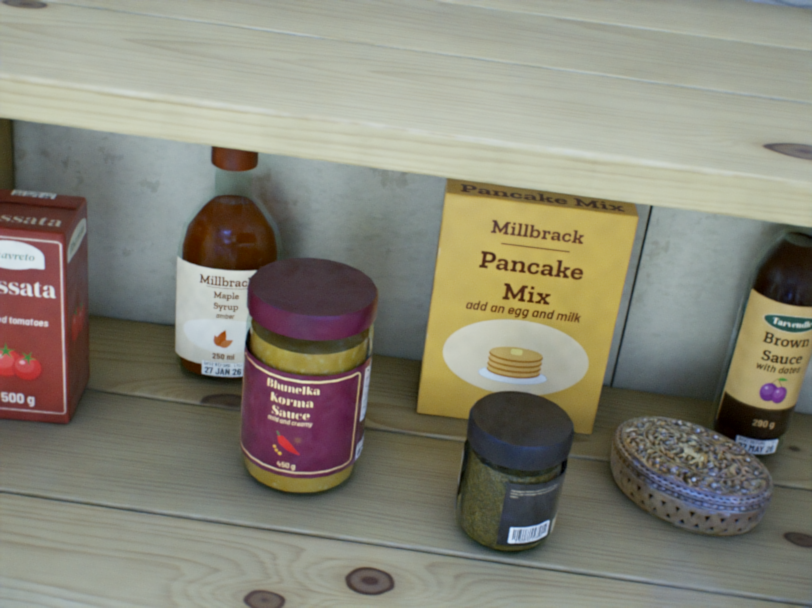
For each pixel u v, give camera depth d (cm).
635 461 76.5
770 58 64.3
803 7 76.9
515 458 67.8
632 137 50.2
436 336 81.2
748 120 54.1
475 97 52.6
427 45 59.0
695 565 72.8
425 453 80.0
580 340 80.8
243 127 48.6
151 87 48.9
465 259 78.5
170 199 86.7
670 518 75.5
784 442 86.3
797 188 47.9
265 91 50.1
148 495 72.8
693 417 88.0
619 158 48.0
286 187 85.5
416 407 84.9
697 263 85.7
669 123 52.4
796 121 54.8
